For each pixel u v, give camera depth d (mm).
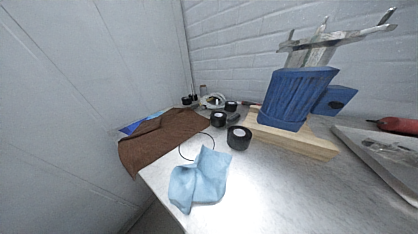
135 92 487
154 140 323
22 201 296
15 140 264
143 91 517
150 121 446
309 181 190
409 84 312
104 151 439
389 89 337
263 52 476
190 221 147
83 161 388
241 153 260
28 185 298
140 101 520
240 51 528
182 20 612
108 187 490
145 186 695
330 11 324
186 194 147
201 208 160
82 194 411
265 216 148
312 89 215
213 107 558
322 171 207
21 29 238
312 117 423
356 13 302
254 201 165
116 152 481
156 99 594
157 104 609
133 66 450
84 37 316
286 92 239
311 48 194
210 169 204
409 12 261
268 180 195
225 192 169
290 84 227
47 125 299
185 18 602
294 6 358
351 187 178
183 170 195
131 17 401
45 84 280
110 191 503
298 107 241
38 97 276
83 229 446
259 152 260
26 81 257
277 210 154
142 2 420
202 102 588
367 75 347
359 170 205
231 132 277
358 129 304
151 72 527
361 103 387
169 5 518
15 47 236
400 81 318
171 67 627
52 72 286
